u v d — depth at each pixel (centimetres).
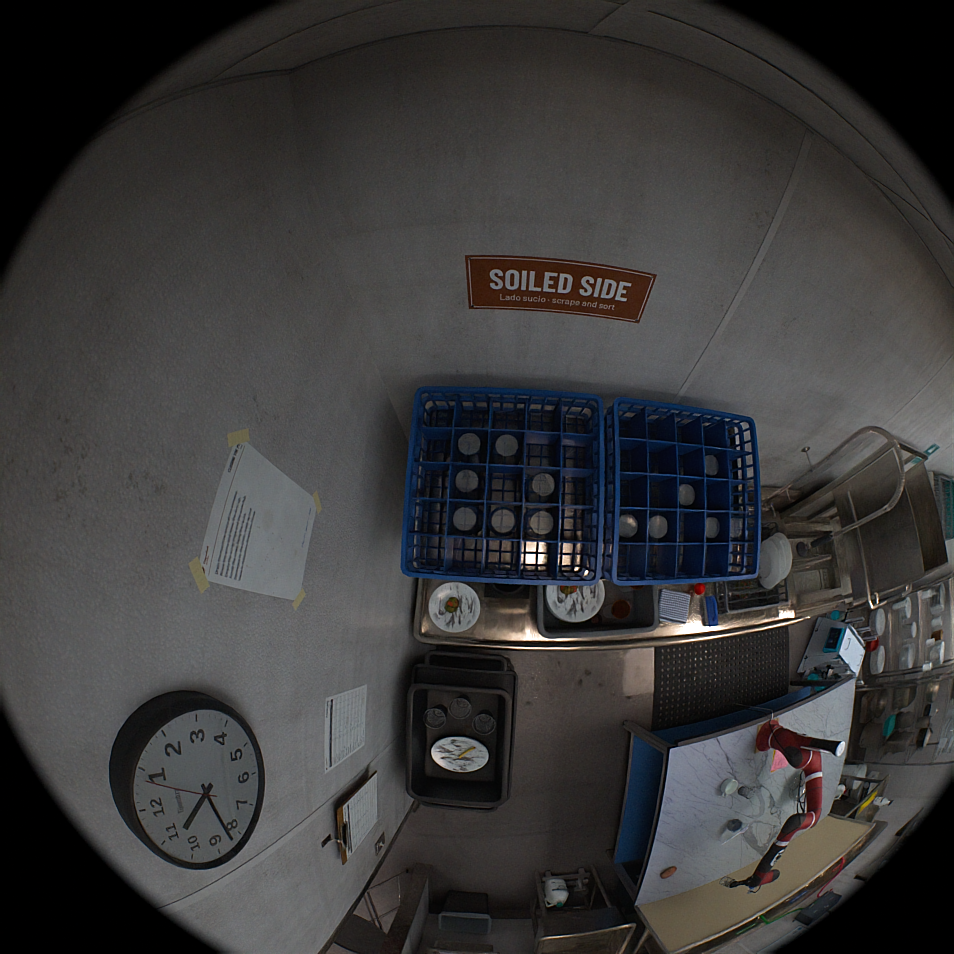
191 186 15.0
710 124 22.1
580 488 98.0
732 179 31.2
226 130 13.2
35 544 7.0
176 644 24.9
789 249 39.4
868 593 80.7
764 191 30.2
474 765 106.4
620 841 127.0
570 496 97.8
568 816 156.3
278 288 41.0
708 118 21.1
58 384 8.9
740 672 194.5
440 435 93.7
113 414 17.0
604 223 48.5
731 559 92.2
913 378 48.2
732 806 95.6
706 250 48.2
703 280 55.4
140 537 21.7
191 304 24.5
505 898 116.6
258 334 39.4
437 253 57.7
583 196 43.7
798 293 48.5
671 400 95.8
